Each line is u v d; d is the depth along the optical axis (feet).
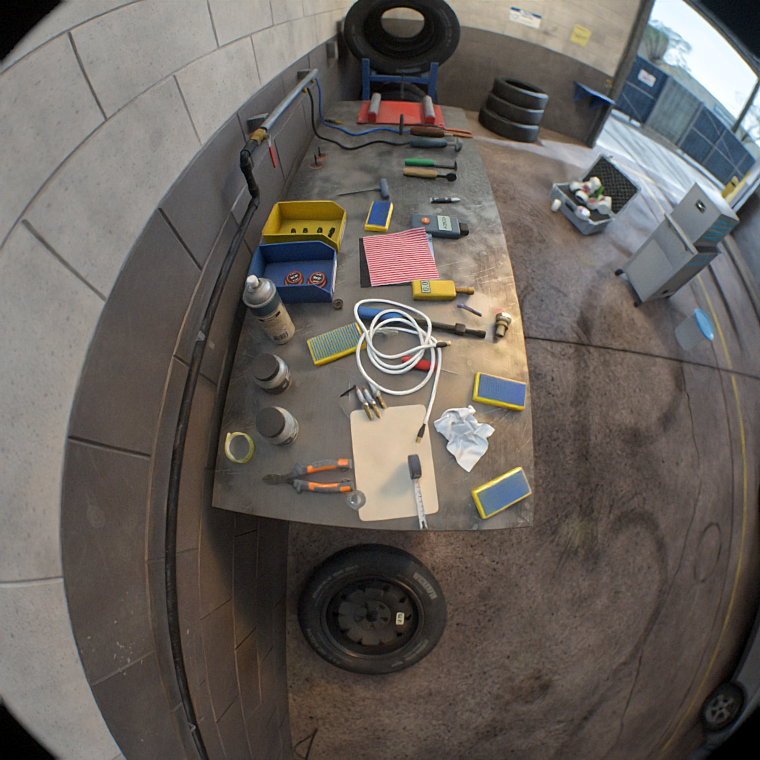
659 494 4.404
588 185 6.183
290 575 4.096
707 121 7.470
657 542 4.062
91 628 0.640
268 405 2.101
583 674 3.201
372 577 3.592
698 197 2.931
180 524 1.662
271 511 1.865
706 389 5.185
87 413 0.953
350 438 2.037
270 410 1.802
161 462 1.529
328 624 3.425
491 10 4.281
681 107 8.161
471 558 4.218
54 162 0.456
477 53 6.332
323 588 3.494
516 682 3.325
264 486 1.918
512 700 3.163
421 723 3.069
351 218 2.698
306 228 2.586
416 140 3.071
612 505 4.405
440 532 4.366
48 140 0.363
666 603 3.509
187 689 0.942
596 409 5.013
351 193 2.807
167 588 1.172
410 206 2.768
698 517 4.121
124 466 1.195
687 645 2.837
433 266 2.494
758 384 5.292
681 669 2.518
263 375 1.874
